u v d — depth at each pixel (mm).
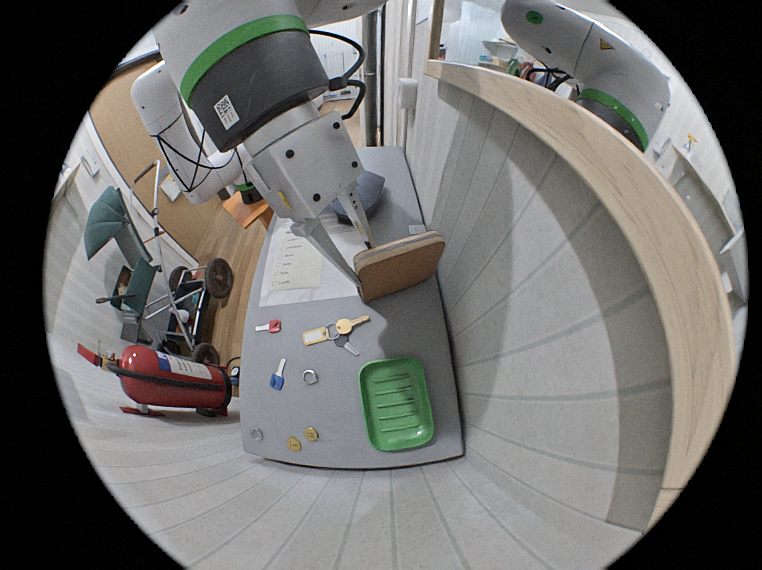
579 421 65
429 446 216
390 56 717
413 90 322
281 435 208
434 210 346
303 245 360
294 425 219
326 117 110
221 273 1109
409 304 314
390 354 277
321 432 219
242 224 556
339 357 272
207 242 1427
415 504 126
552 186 88
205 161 340
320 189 130
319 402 239
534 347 119
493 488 125
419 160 406
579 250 77
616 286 55
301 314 298
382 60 1050
